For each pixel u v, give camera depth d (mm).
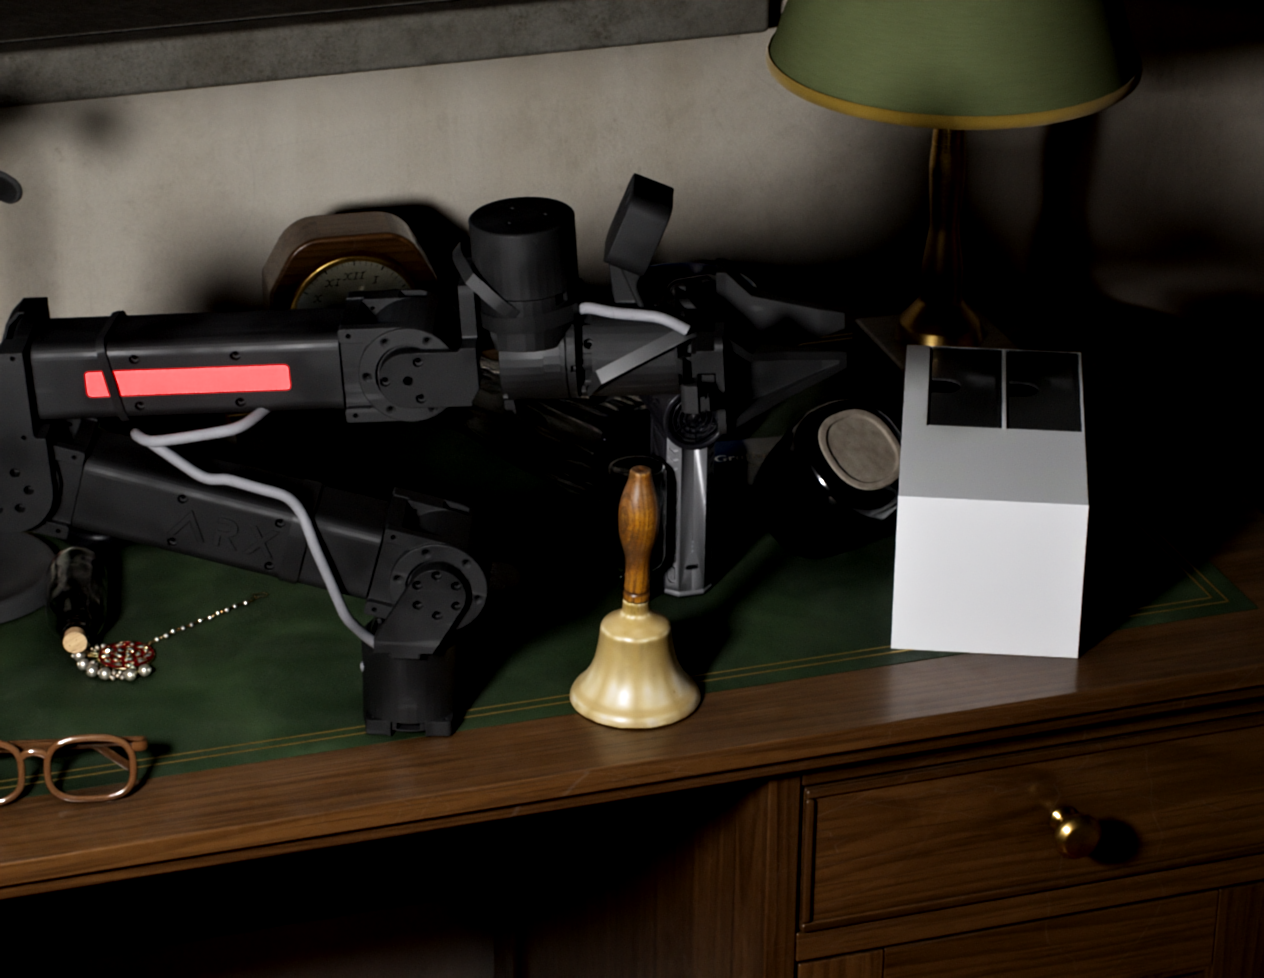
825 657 2322
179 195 2701
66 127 2650
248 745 2215
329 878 2922
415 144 2743
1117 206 2962
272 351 2118
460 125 2748
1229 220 3002
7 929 2848
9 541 2441
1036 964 2399
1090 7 2527
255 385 2129
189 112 2675
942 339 2685
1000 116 2499
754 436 2623
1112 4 2555
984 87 2497
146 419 2538
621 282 2115
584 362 2121
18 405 2121
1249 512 2517
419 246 2634
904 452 2344
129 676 2282
